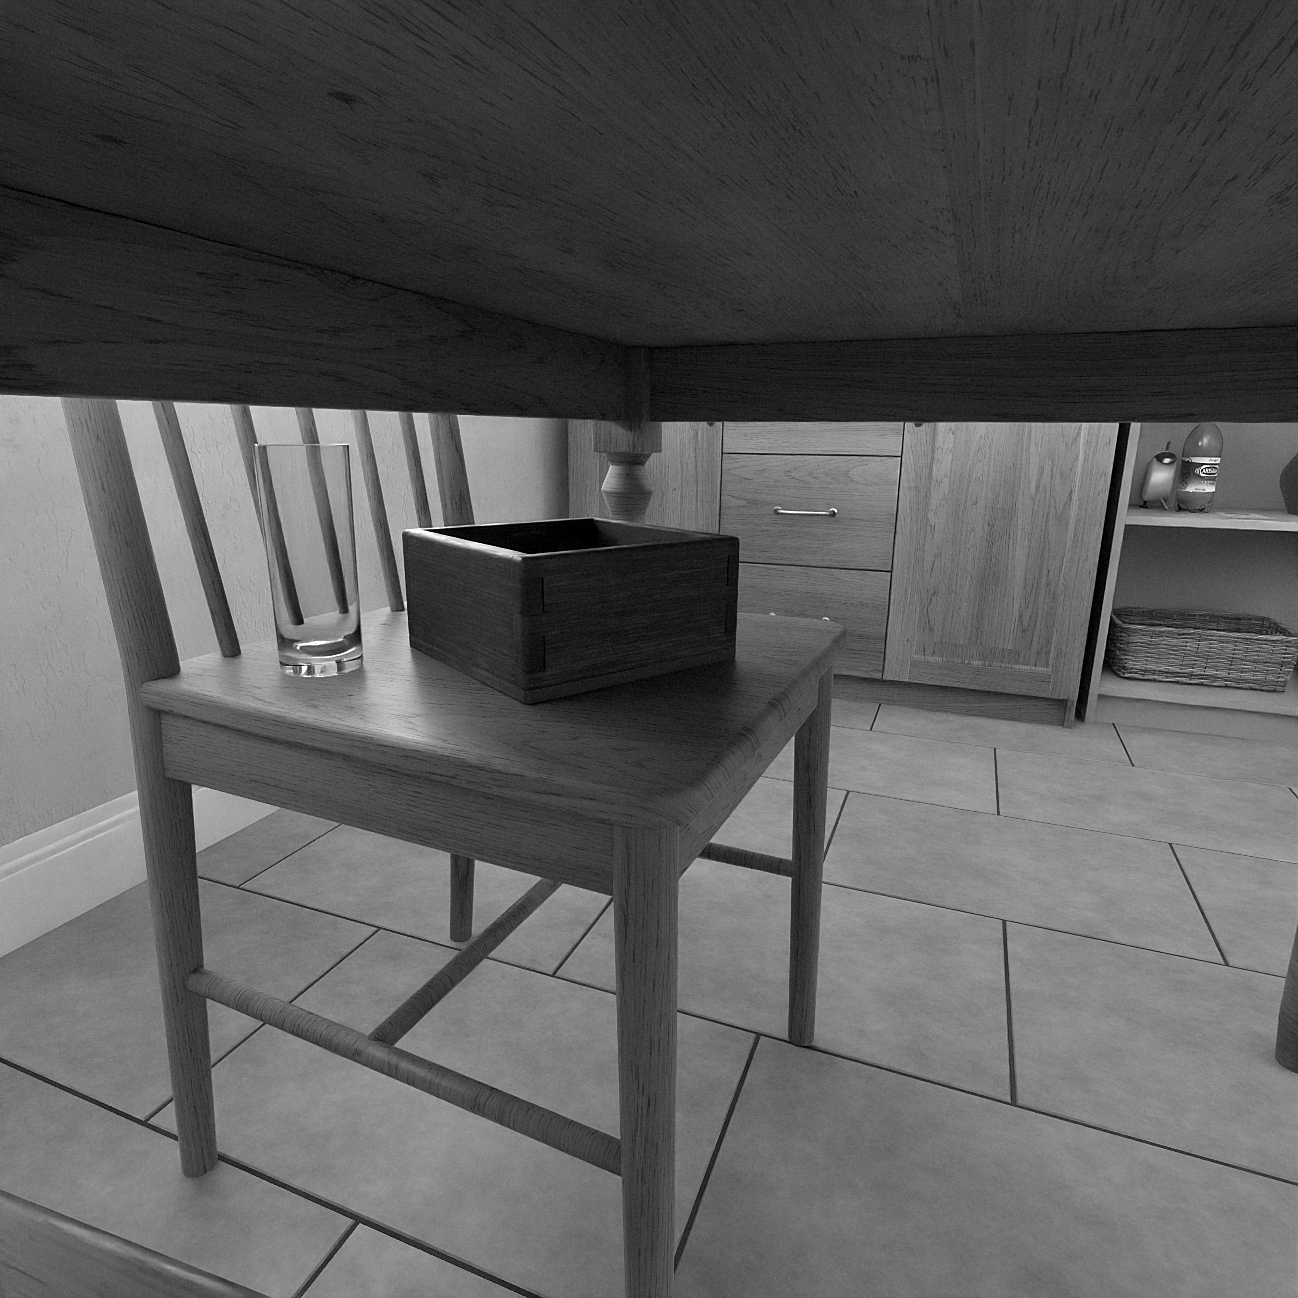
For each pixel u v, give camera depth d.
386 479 1.563
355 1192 0.684
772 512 1.902
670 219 0.365
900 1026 0.881
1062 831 1.321
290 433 1.333
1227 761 1.614
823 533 1.869
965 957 0.999
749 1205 0.675
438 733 0.468
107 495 0.538
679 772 0.416
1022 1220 0.664
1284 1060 0.826
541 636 0.512
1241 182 0.306
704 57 0.208
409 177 0.308
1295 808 1.410
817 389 0.845
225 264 0.418
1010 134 0.260
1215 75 0.216
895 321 0.683
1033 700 1.813
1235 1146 0.735
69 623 1.033
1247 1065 0.830
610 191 0.324
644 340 0.835
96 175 0.309
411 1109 0.768
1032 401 0.774
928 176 0.302
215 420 1.200
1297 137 0.260
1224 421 0.722
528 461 2.052
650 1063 0.437
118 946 1.008
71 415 0.528
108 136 0.268
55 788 1.038
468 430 1.798
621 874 0.416
